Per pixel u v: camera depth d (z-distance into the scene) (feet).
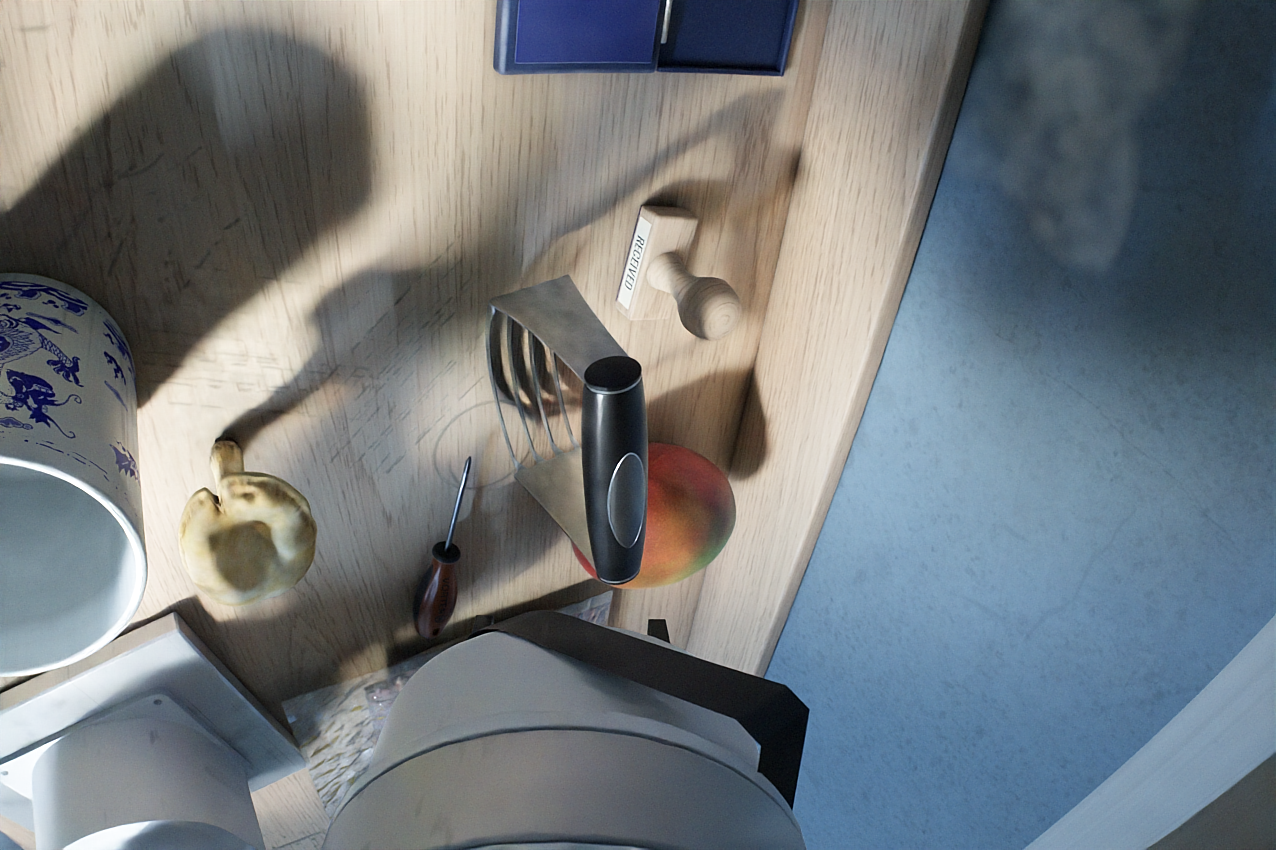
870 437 1.553
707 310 1.180
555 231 1.225
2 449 0.570
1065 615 1.220
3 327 0.696
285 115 0.881
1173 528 1.004
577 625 0.468
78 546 0.850
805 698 2.031
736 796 0.299
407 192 1.045
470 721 0.315
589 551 1.292
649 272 1.295
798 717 0.352
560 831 0.247
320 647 1.529
